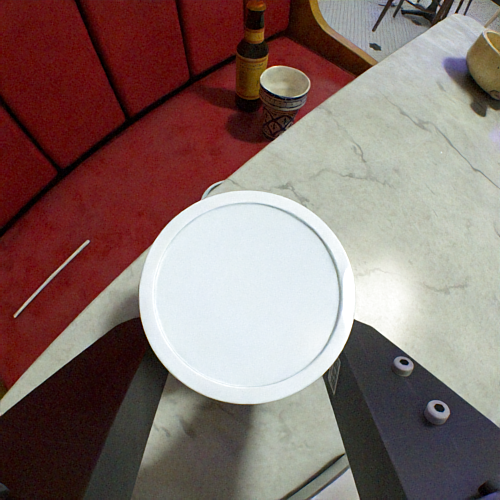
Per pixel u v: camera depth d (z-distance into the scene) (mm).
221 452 145
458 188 218
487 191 221
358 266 188
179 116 571
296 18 650
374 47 1450
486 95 273
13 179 403
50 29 292
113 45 389
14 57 279
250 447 148
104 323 163
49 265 449
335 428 154
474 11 1983
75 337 158
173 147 543
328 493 128
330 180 207
